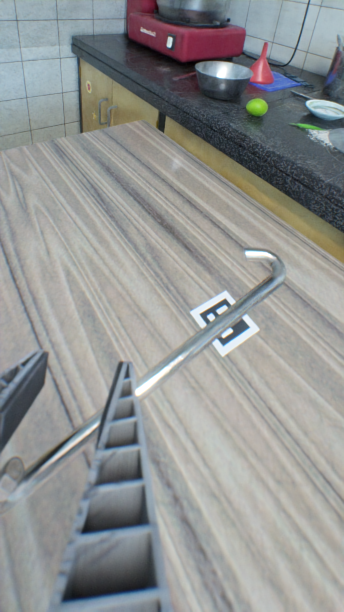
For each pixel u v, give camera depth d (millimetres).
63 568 52
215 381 329
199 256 468
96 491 66
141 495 68
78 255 452
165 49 1082
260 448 286
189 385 324
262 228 530
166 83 902
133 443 87
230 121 715
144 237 491
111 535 58
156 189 597
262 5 1245
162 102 879
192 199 581
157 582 51
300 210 616
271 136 667
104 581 56
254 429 297
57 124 1468
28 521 238
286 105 832
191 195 590
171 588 218
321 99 896
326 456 285
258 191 694
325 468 278
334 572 230
